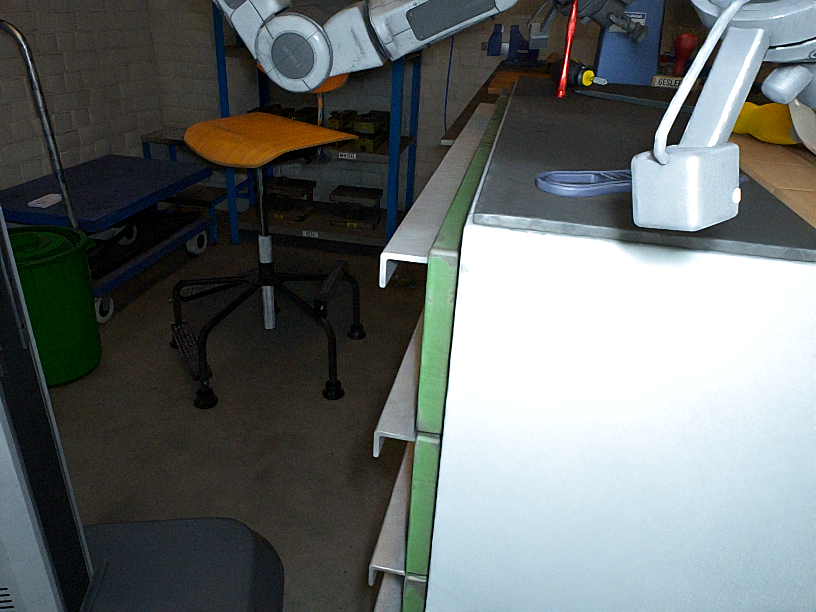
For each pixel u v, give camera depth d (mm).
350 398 1858
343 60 762
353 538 1377
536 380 333
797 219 322
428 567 447
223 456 1596
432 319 356
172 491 1476
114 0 2734
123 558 985
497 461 361
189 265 2687
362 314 2357
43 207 2057
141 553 996
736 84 181
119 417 1717
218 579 960
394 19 728
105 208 2089
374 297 2497
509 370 333
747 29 179
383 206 3189
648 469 343
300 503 1463
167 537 1028
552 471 357
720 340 302
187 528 1047
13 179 2319
